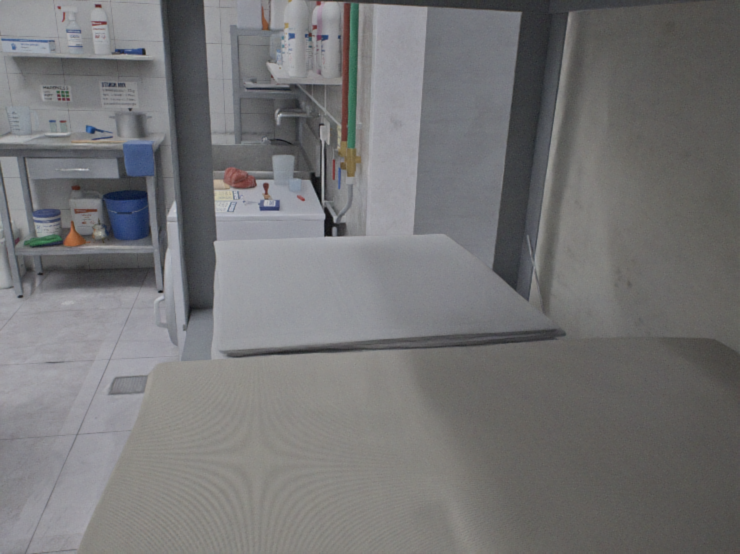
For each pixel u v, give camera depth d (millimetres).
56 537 1865
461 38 1698
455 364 347
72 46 3402
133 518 228
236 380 322
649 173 514
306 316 431
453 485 252
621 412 307
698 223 459
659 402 318
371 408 302
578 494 249
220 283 492
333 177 2035
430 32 1677
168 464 258
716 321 444
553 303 689
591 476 260
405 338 405
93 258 3968
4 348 2956
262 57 3725
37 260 3817
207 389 313
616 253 565
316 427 286
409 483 253
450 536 227
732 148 424
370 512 236
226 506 236
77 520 1934
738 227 421
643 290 528
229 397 307
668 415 307
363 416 296
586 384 332
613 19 558
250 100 3801
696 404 318
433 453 272
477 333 416
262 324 416
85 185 3799
